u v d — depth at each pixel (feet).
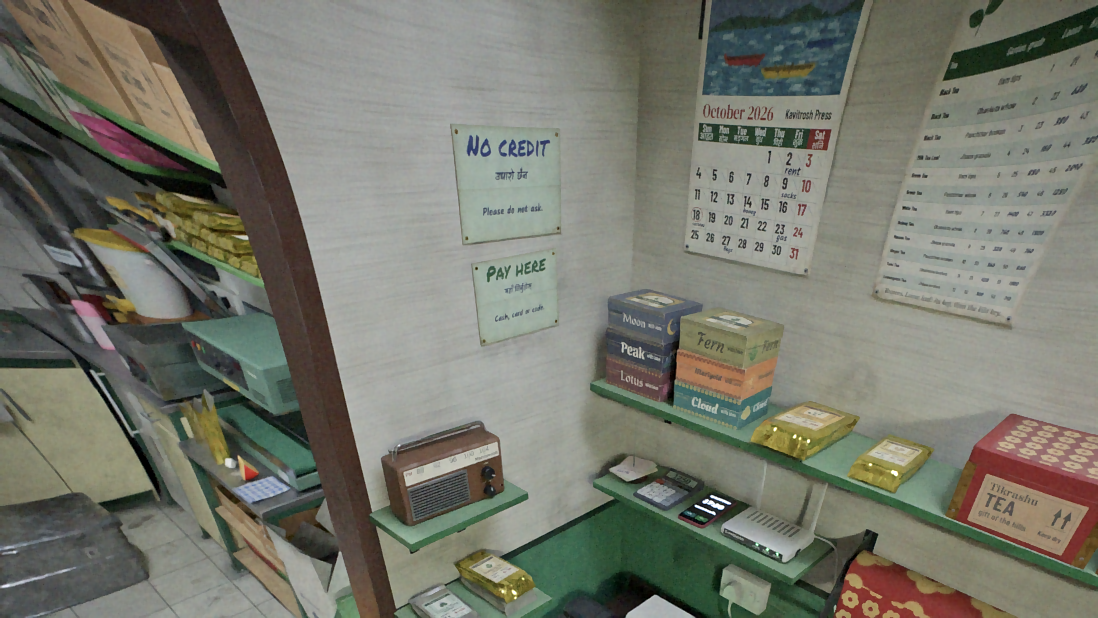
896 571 4.083
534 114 3.703
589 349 4.870
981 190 3.189
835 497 4.511
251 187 2.975
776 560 4.445
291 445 8.911
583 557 6.007
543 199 3.980
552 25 3.600
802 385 4.303
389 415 3.882
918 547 4.254
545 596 4.781
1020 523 3.126
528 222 3.976
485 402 4.370
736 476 5.022
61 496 10.706
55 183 10.784
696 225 4.280
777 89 3.601
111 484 12.183
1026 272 3.198
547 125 3.790
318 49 2.926
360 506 3.992
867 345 3.890
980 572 4.040
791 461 3.854
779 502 4.854
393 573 4.442
